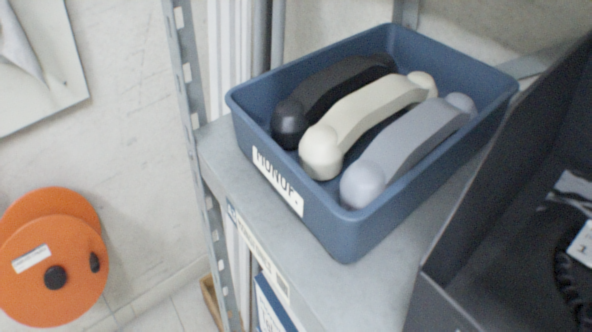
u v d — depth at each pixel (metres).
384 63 0.425
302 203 0.284
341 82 0.378
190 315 1.282
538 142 0.279
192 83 0.393
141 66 0.965
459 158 0.317
